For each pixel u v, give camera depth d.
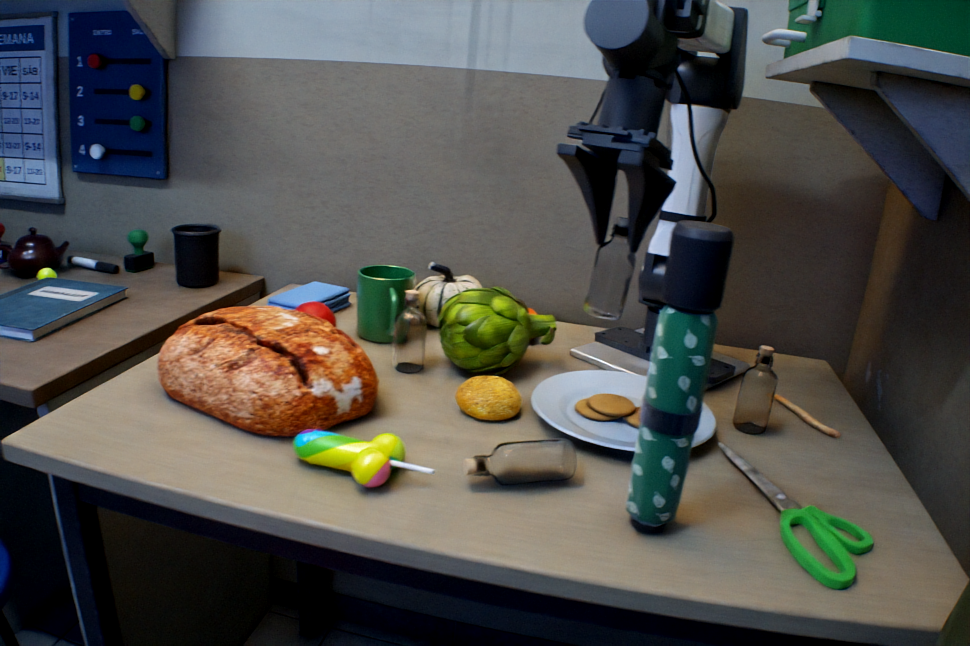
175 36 1.139
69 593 1.403
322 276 1.216
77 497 0.660
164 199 1.240
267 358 0.682
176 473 0.604
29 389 0.728
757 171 1.011
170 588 1.061
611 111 0.626
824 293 1.041
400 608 1.402
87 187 1.270
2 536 1.217
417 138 1.108
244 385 0.671
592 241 1.097
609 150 0.615
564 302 1.137
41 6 1.180
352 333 0.994
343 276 1.207
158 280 1.164
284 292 1.052
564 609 0.571
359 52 1.086
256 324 0.729
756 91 0.978
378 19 1.064
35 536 1.308
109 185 1.258
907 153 0.772
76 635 1.291
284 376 0.675
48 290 1.007
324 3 1.074
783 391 0.913
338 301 1.084
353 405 0.720
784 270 1.045
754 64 0.967
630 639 1.306
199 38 1.135
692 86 0.840
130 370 0.804
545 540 0.562
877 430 0.896
